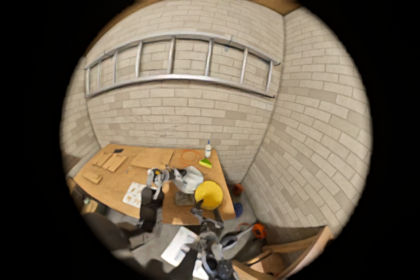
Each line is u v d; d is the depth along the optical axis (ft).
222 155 3.083
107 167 1.042
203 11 0.728
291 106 1.812
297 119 1.662
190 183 1.478
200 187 1.355
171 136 2.338
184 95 1.875
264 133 2.964
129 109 1.643
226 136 2.698
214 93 1.990
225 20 0.963
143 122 1.938
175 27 0.905
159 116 1.982
